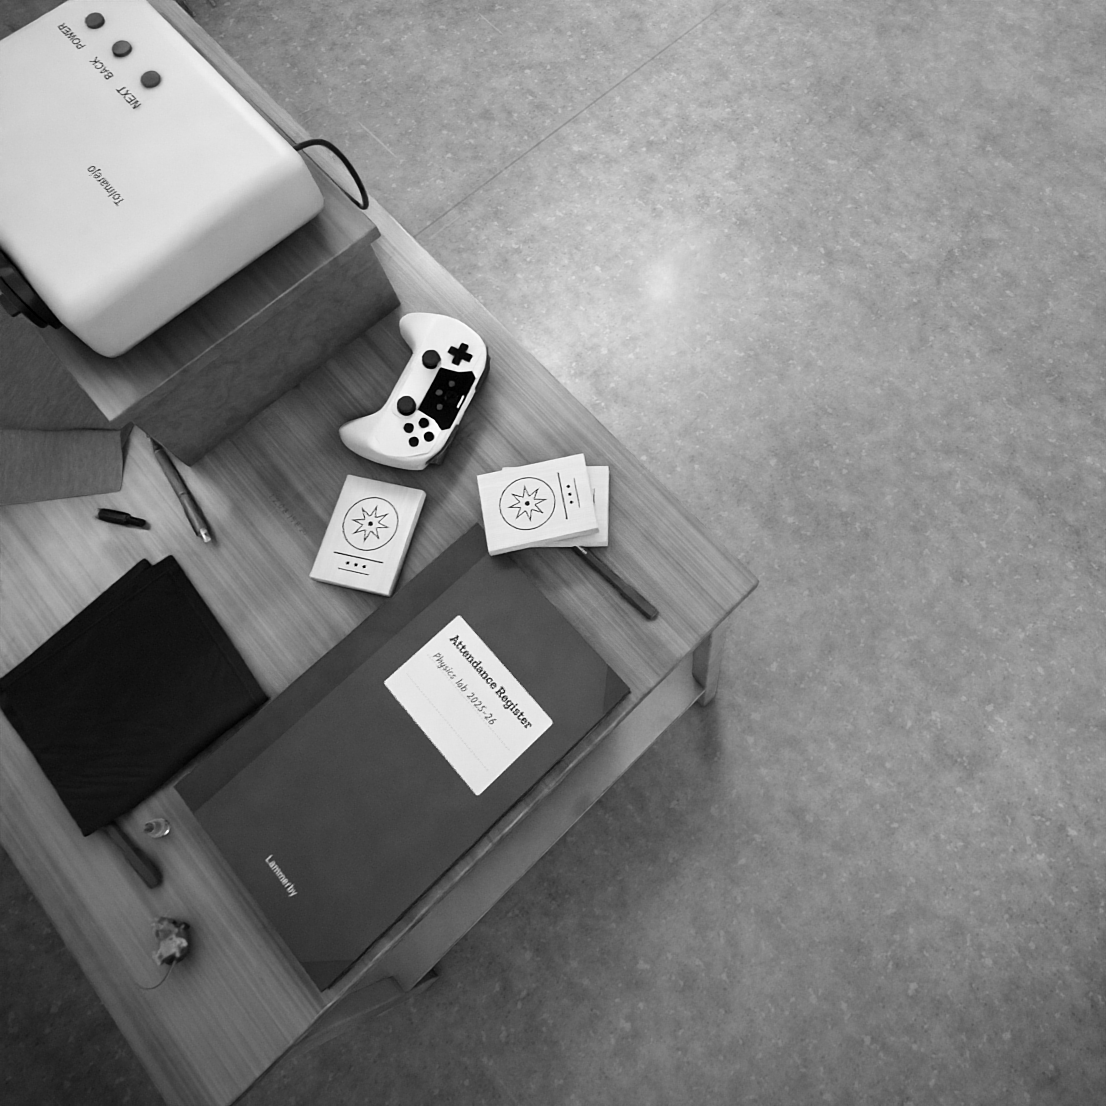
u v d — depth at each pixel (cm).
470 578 95.1
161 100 89.6
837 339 192.7
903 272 198.7
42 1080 144.6
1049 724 164.5
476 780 88.0
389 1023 147.5
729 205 204.9
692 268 198.9
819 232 202.4
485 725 89.8
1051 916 153.3
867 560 175.4
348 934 83.2
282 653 94.3
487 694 90.9
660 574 97.3
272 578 97.1
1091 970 150.4
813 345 192.2
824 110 214.6
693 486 180.8
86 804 87.6
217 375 95.1
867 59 220.2
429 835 86.2
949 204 205.1
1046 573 174.6
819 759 162.3
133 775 89.5
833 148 210.7
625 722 145.4
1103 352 191.7
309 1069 145.2
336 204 96.5
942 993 149.2
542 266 199.1
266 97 120.4
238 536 98.8
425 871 85.1
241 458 102.0
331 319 102.0
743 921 153.0
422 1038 146.8
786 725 164.4
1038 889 154.8
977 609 172.0
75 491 100.5
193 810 87.0
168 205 85.1
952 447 183.9
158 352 90.1
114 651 93.9
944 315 194.8
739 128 212.7
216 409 98.4
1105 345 192.3
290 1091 144.2
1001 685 167.0
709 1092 144.2
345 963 82.3
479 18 224.7
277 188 87.5
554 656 92.2
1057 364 190.7
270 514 99.7
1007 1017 148.0
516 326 193.7
